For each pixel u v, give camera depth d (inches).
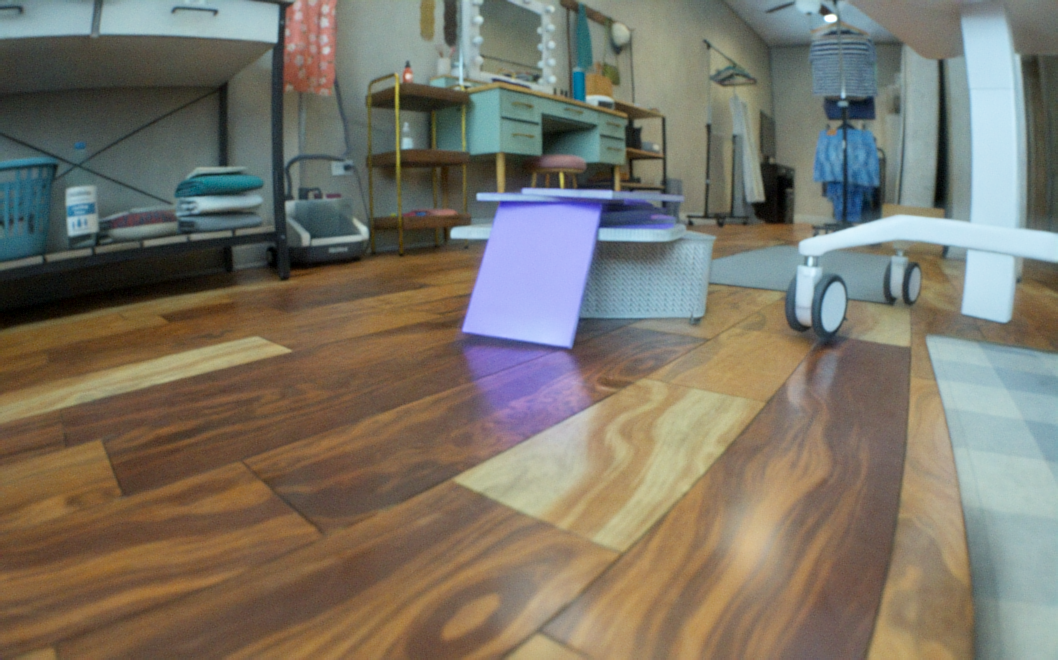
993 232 21.91
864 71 118.53
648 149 146.46
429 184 104.99
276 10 52.35
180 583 9.63
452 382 23.93
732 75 202.66
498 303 31.26
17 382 22.17
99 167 57.48
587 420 19.44
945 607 7.86
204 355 28.46
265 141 77.26
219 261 74.14
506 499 14.14
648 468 15.61
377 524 12.82
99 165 57.43
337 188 89.22
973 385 19.74
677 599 9.83
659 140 177.84
